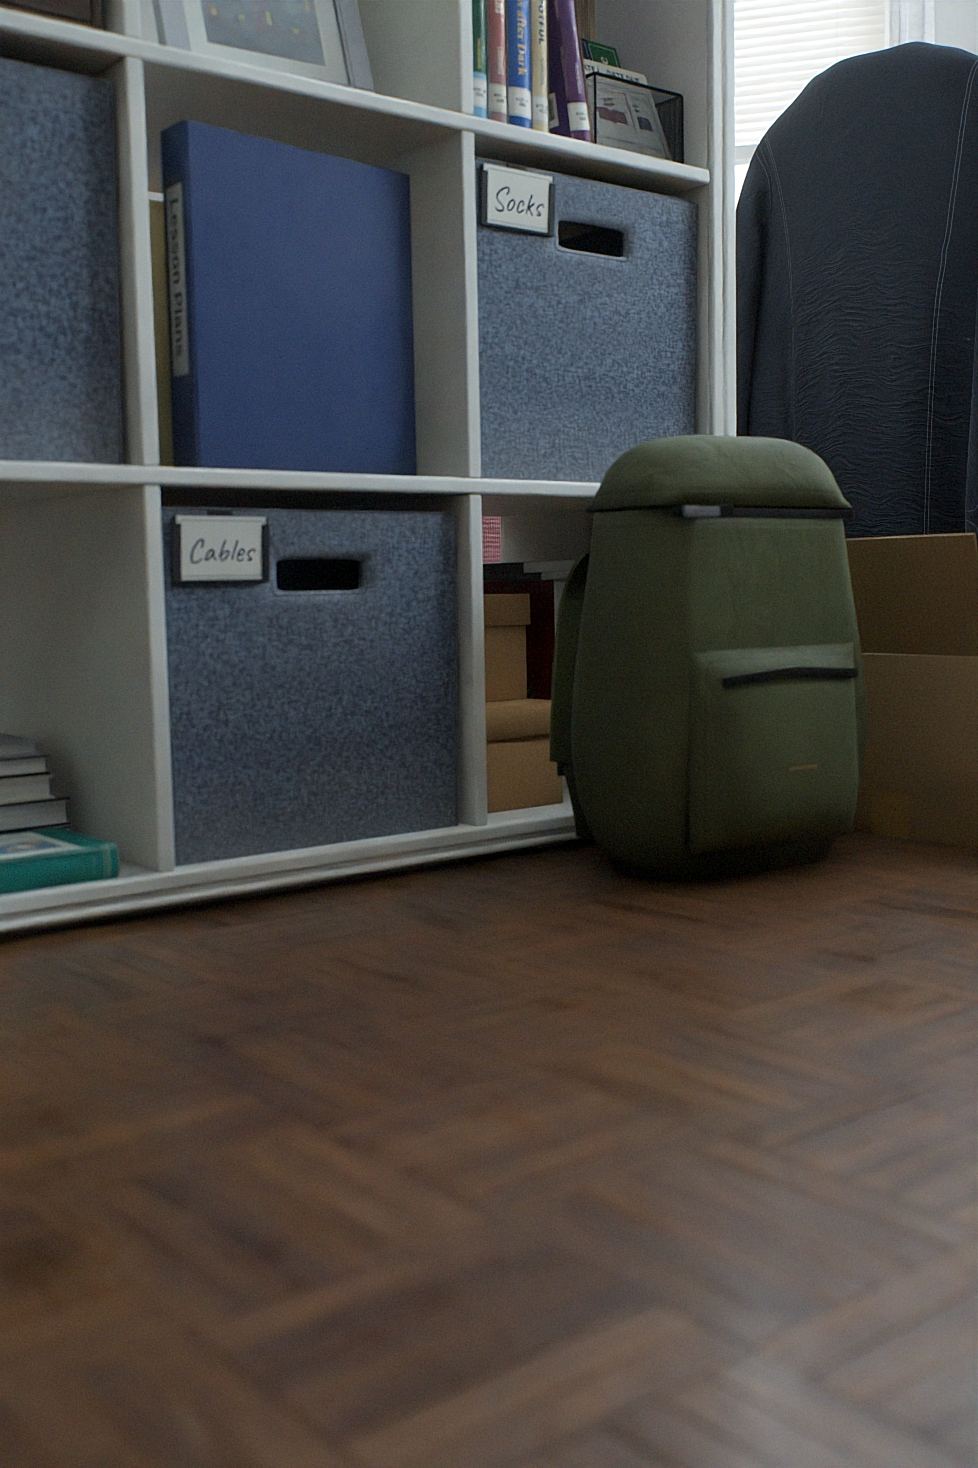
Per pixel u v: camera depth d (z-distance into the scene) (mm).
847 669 1436
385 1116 805
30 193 1208
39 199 1213
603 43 1784
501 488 1510
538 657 1773
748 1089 836
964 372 2051
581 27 1783
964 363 2049
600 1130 778
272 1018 993
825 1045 912
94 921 1292
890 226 2076
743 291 2294
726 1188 701
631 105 1631
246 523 1342
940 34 3406
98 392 1257
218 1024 981
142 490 1270
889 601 1596
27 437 1222
